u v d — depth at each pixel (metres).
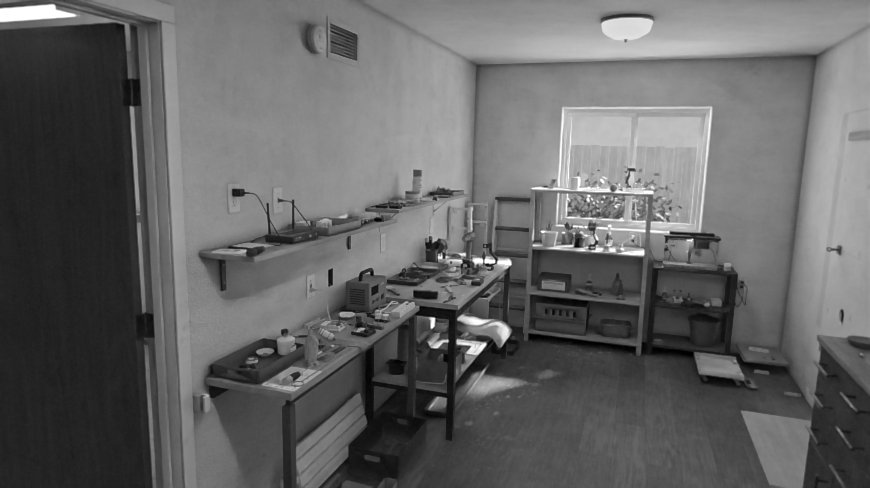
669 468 3.104
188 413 2.087
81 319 2.083
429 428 3.487
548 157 5.219
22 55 1.996
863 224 3.271
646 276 4.706
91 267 2.030
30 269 2.134
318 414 3.009
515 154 5.314
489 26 3.654
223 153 2.179
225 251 2.087
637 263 5.095
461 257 4.523
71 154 1.986
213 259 2.169
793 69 4.503
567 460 3.161
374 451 2.901
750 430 3.552
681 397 4.013
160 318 2.004
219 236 2.191
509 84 5.242
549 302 5.101
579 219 5.306
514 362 4.605
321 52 2.711
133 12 1.742
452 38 4.078
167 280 1.983
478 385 4.140
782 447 3.354
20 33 1.984
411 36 3.814
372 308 3.093
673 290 4.908
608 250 4.804
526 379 4.268
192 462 2.125
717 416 3.734
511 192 5.377
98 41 1.877
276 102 2.469
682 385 4.222
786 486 2.958
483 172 5.438
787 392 4.083
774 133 4.607
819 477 2.326
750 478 3.025
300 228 2.550
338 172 3.022
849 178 3.543
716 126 4.736
